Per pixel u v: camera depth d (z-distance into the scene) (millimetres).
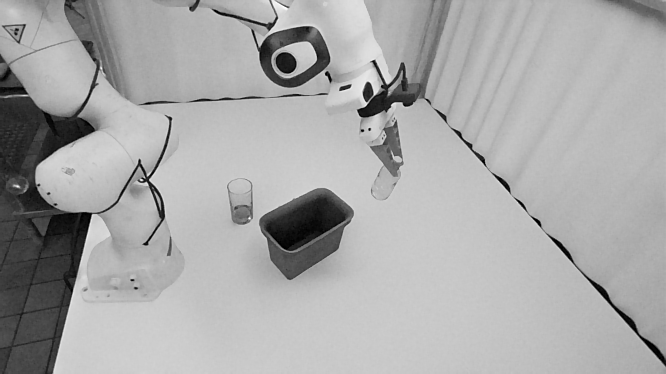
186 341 789
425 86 1684
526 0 1104
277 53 558
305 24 547
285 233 946
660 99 799
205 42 1372
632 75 846
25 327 1697
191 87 1469
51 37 577
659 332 851
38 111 1655
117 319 812
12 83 1512
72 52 599
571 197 1019
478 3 1304
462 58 1426
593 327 891
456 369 791
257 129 1391
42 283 1864
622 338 876
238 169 1214
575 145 991
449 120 1518
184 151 1261
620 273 933
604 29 888
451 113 1501
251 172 1208
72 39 605
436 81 1596
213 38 1374
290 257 845
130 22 1274
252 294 883
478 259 1017
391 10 1471
